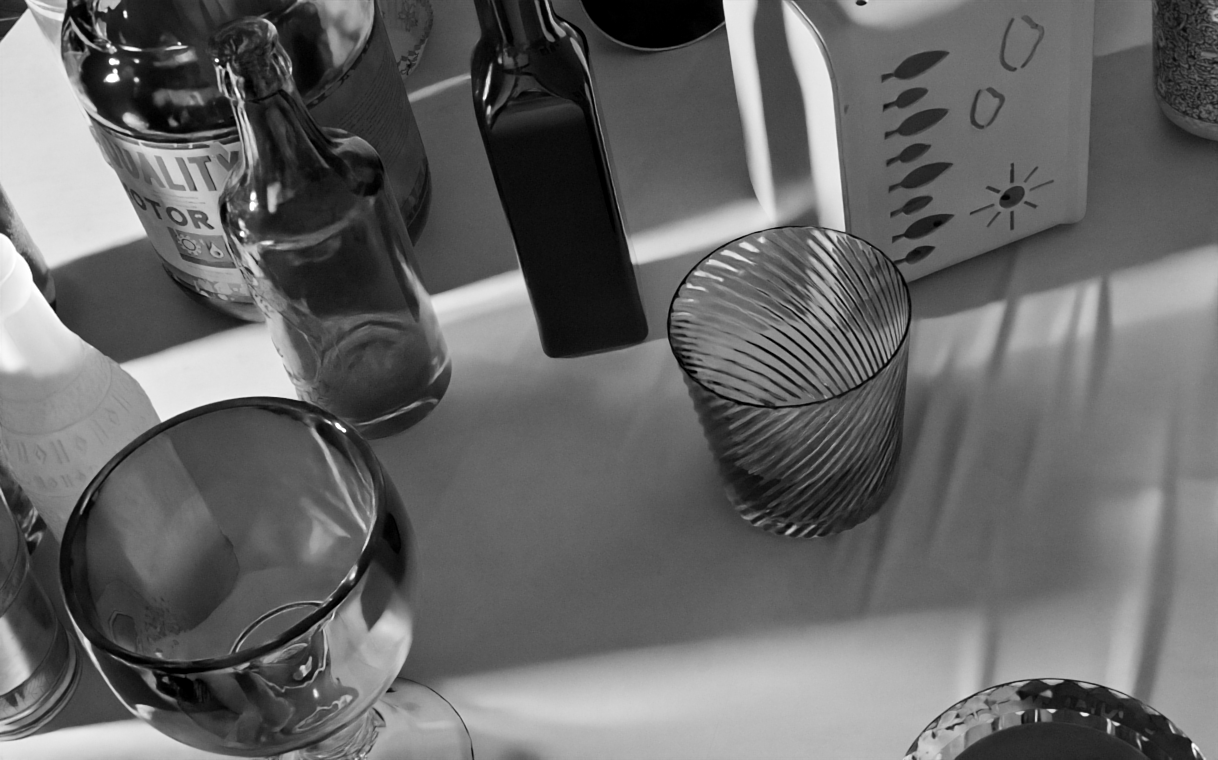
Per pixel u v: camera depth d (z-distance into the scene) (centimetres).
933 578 73.2
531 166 74.8
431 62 98.1
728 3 79.1
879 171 75.9
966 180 78.1
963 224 79.9
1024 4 72.4
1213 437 74.9
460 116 95.1
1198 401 76.0
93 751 74.9
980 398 78.1
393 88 84.1
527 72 71.9
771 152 82.1
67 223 95.1
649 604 74.7
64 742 75.4
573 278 79.8
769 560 75.1
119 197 95.6
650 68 94.9
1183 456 74.4
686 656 72.9
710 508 77.2
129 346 88.8
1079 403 77.0
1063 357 78.6
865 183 76.0
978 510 74.8
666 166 90.2
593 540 77.2
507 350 84.5
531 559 77.1
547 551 77.2
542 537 77.7
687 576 75.3
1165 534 72.2
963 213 79.4
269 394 85.3
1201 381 76.6
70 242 94.1
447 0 101.2
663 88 93.8
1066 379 77.9
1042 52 74.5
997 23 72.6
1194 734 67.2
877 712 70.0
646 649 73.4
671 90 93.6
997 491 75.2
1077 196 81.0
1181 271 80.5
